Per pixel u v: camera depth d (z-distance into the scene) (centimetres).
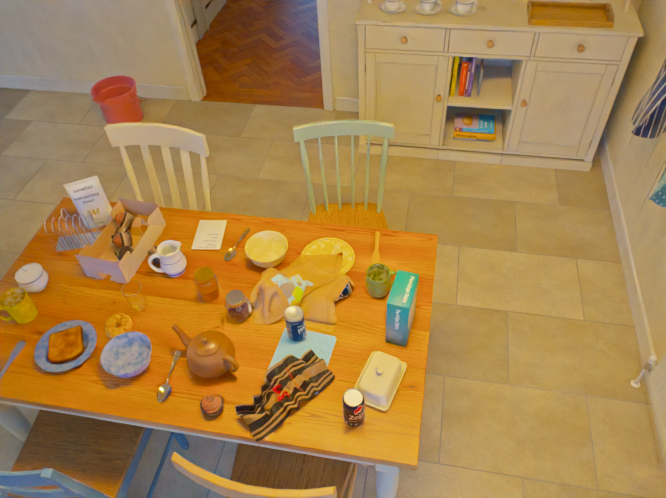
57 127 392.6
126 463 181.0
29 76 421.5
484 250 296.4
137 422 159.7
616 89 295.1
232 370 162.2
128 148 372.0
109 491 175.2
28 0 373.9
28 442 187.3
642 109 243.3
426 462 221.6
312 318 176.1
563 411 233.5
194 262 197.2
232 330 176.8
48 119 399.9
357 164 350.1
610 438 224.9
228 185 341.7
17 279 185.7
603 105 303.2
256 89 414.6
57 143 379.5
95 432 188.7
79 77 413.4
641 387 239.2
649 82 279.2
